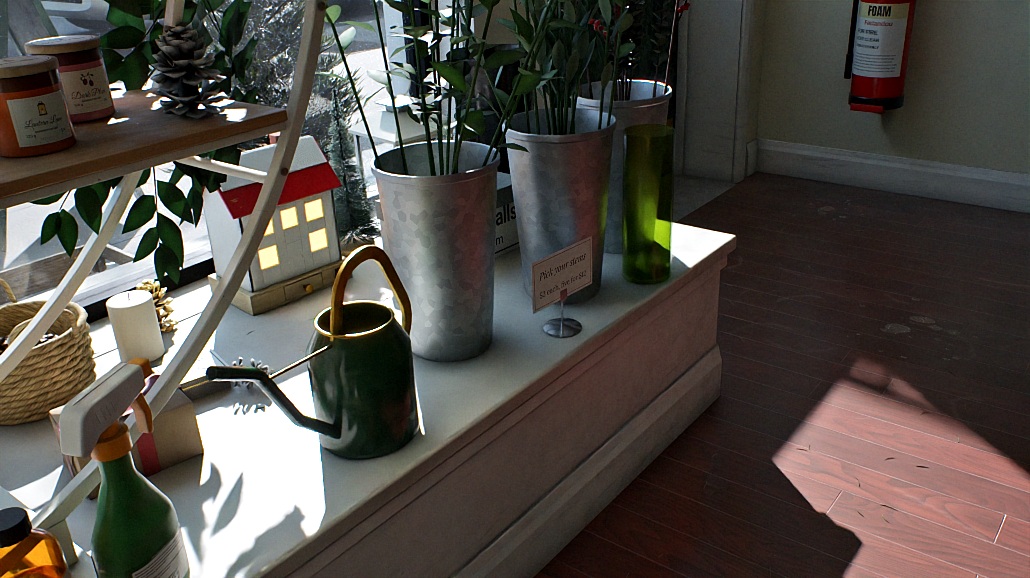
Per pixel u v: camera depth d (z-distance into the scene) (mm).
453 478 1095
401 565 1051
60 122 797
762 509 1399
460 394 1125
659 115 1430
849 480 1456
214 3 1166
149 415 785
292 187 1368
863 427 1593
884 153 2731
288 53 1909
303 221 1395
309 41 927
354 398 969
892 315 1987
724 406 1676
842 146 2804
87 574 828
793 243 2399
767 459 1518
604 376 1349
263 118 901
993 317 1957
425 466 1009
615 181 1461
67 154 791
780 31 2797
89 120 907
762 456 1527
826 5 2683
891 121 2685
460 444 1053
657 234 1602
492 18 1778
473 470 1126
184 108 898
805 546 1318
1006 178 2535
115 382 738
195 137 845
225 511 930
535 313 1328
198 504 943
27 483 991
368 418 982
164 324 1351
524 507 1247
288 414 907
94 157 778
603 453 1387
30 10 2560
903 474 1464
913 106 2631
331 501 938
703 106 2854
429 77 1152
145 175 1108
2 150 786
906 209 2600
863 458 1509
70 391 1128
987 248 2309
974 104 2527
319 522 907
